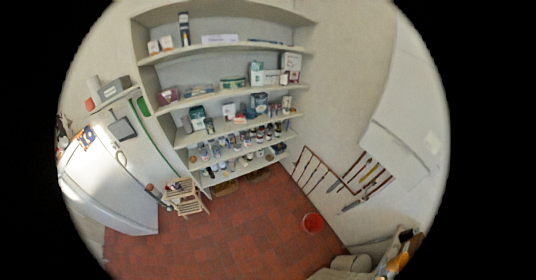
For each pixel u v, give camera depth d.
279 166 1.858
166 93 0.555
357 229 0.648
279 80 0.893
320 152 1.040
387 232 0.333
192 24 0.481
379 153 0.330
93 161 0.373
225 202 1.385
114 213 0.425
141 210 0.817
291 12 0.440
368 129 0.367
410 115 0.165
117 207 0.495
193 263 0.720
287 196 1.439
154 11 0.200
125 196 0.666
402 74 0.145
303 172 1.311
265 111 1.059
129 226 0.555
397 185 0.349
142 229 0.677
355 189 0.704
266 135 1.208
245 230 1.102
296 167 1.509
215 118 1.027
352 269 0.344
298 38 0.771
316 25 0.550
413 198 0.205
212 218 1.200
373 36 0.258
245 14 0.519
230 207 1.332
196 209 1.059
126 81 0.426
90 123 0.376
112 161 0.630
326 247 0.827
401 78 0.156
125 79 0.409
